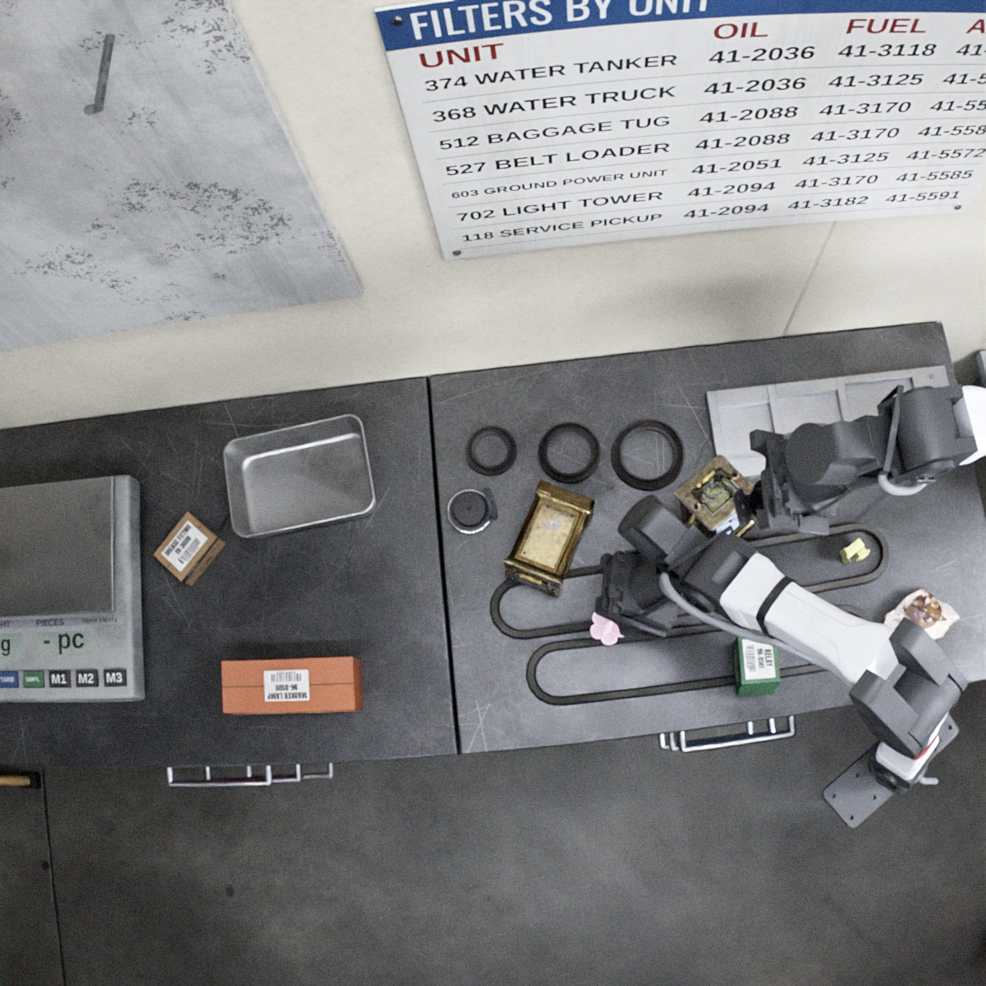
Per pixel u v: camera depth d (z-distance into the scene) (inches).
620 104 33.60
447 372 56.97
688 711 50.22
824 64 31.85
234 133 32.29
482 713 50.94
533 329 52.33
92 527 52.25
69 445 57.10
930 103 34.20
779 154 37.35
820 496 39.26
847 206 41.66
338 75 30.95
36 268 38.93
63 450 57.03
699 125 35.16
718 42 30.55
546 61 30.99
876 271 48.90
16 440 57.47
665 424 54.50
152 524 55.24
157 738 51.49
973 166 38.70
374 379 56.89
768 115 34.74
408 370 56.10
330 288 44.25
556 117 34.07
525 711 50.83
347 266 42.46
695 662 50.97
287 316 47.83
